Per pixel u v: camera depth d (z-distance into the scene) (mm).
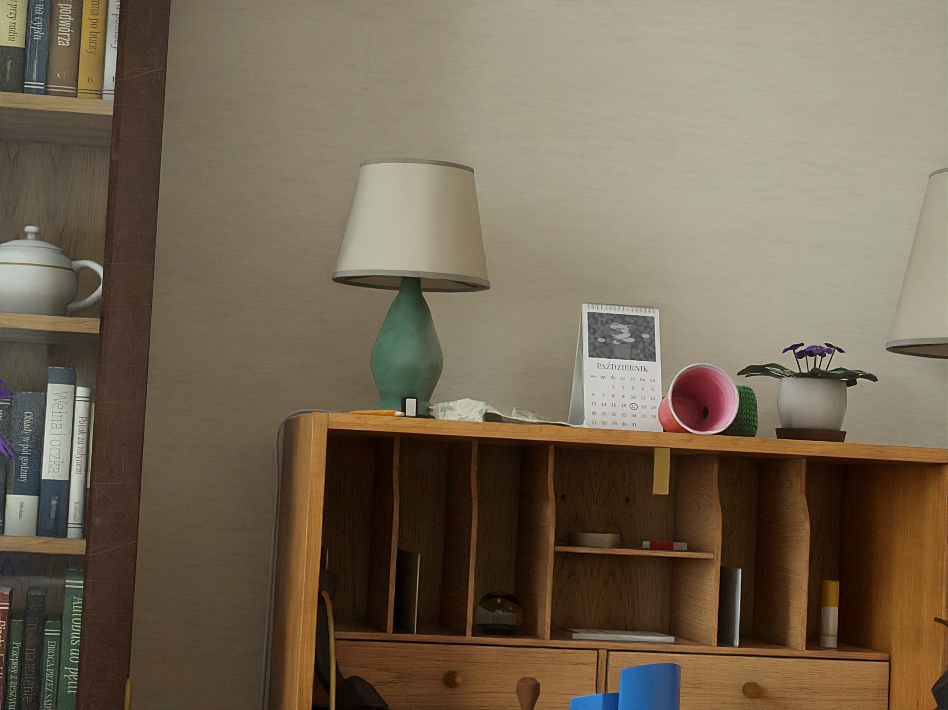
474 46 3309
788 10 3399
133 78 2835
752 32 3387
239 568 3205
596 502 3276
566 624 3258
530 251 3307
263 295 3233
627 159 3341
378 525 3132
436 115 3293
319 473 2790
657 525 3290
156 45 2843
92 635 2788
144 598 3179
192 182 3224
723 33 3378
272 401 3227
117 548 2799
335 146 3263
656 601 3284
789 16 3399
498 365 3289
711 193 3361
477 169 3299
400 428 2812
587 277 3320
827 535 3336
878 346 3395
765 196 3376
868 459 2951
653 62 3356
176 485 3196
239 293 3227
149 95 2838
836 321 3385
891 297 3403
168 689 3178
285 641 2972
